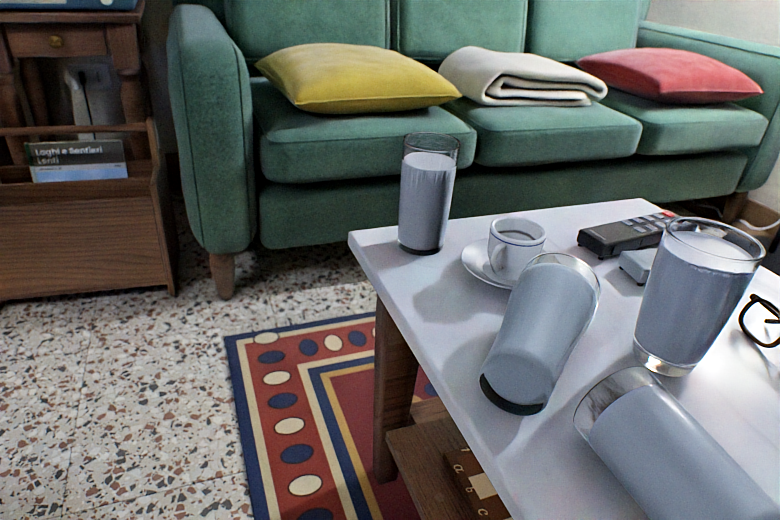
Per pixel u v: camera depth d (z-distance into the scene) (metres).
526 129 1.262
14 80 1.591
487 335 0.503
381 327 0.698
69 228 1.107
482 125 1.266
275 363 1.083
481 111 1.317
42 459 0.852
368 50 1.255
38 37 1.235
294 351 1.119
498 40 1.767
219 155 1.038
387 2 1.625
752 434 0.413
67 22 1.214
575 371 0.467
